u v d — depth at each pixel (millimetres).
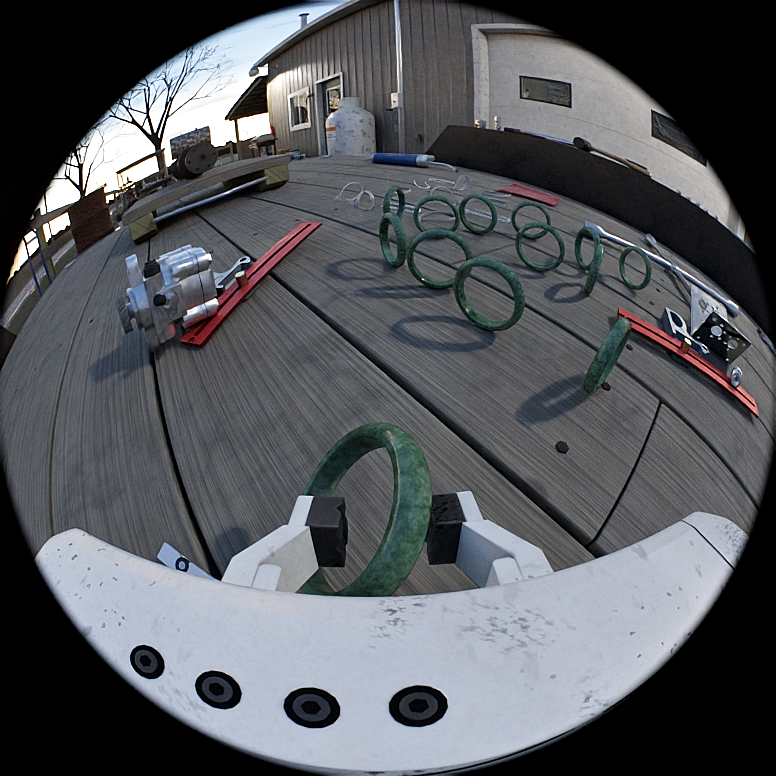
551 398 235
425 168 1095
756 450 155
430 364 265
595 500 172
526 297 341
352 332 298
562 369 258
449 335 291
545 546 156
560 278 382
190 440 214
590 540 154
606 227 645
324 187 828
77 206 1560
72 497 162
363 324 306
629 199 722
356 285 361
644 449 195
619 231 644
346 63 3153
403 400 238
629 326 190
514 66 1798
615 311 331
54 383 270
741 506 123
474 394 241
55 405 240
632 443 198
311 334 298
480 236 480
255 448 211
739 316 398
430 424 223
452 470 197
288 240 428
